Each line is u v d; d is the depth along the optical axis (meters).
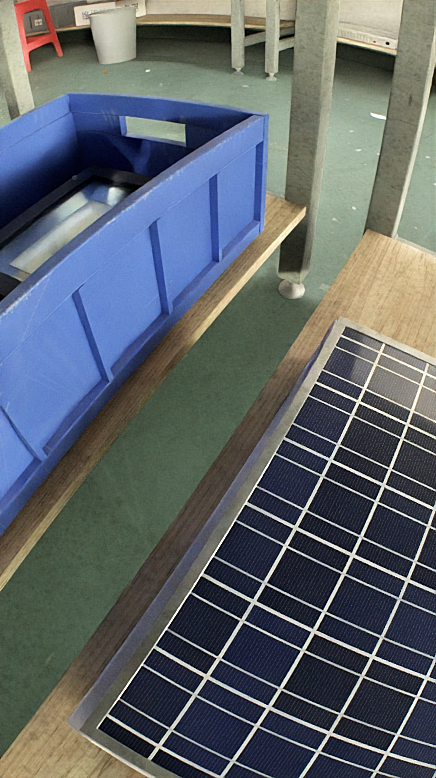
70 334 0.322
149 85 1.460
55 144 0.519
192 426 0.610
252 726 0.199
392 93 0.394
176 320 0.442
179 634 0.231
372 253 0.528
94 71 1.687
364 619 0.232
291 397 0.338
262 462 0.290
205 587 0.247
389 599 0.237
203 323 0.464
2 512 0.317
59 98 0.477
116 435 0.403
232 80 1.466
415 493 0.275
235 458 0.378
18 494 0.328
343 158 1.049
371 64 1.731
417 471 0.283
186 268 0.431
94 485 0.563
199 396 0.637
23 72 0.646
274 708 0.204
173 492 0.558
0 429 0.294
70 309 0.310
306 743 0.191
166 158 0.505
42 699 0.406
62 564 0.504
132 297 0.373
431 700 0.198
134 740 0.193
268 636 0.229
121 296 0.359
